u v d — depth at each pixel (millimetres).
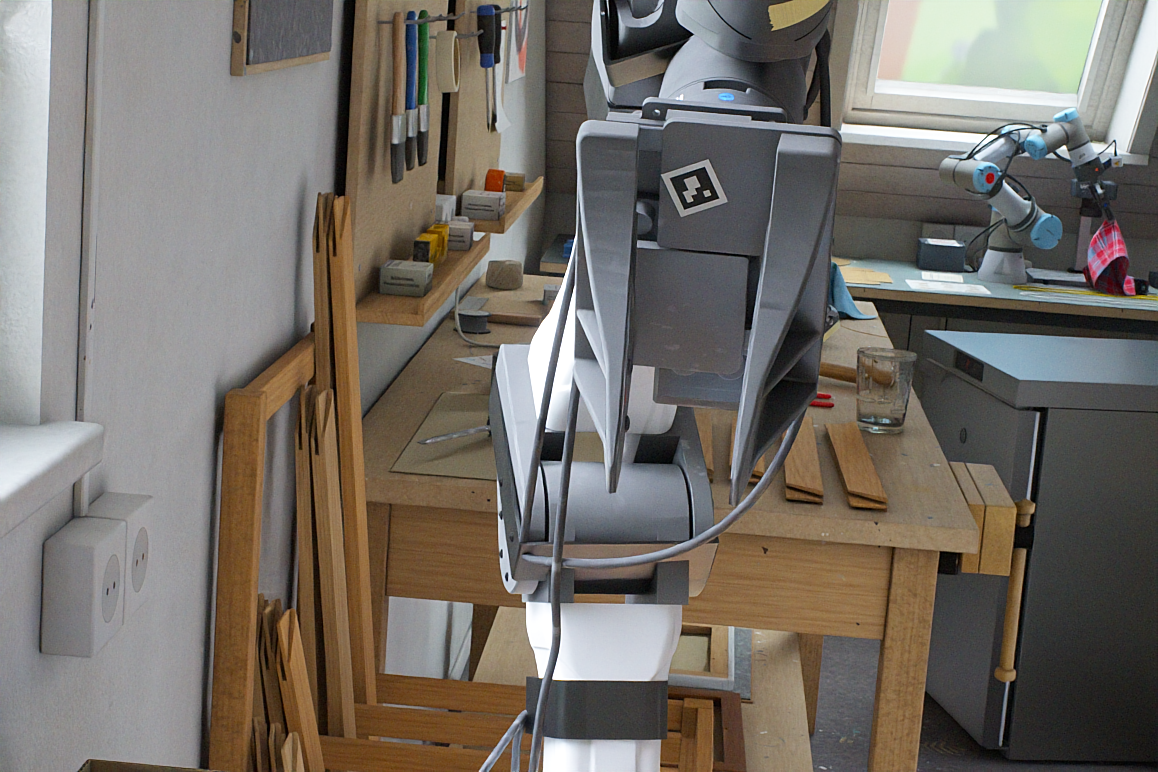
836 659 5339
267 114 2340
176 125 1946
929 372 5027
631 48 908
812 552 2813
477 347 3794
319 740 2505
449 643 4765
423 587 2856
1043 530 4589
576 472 1060
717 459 3041
